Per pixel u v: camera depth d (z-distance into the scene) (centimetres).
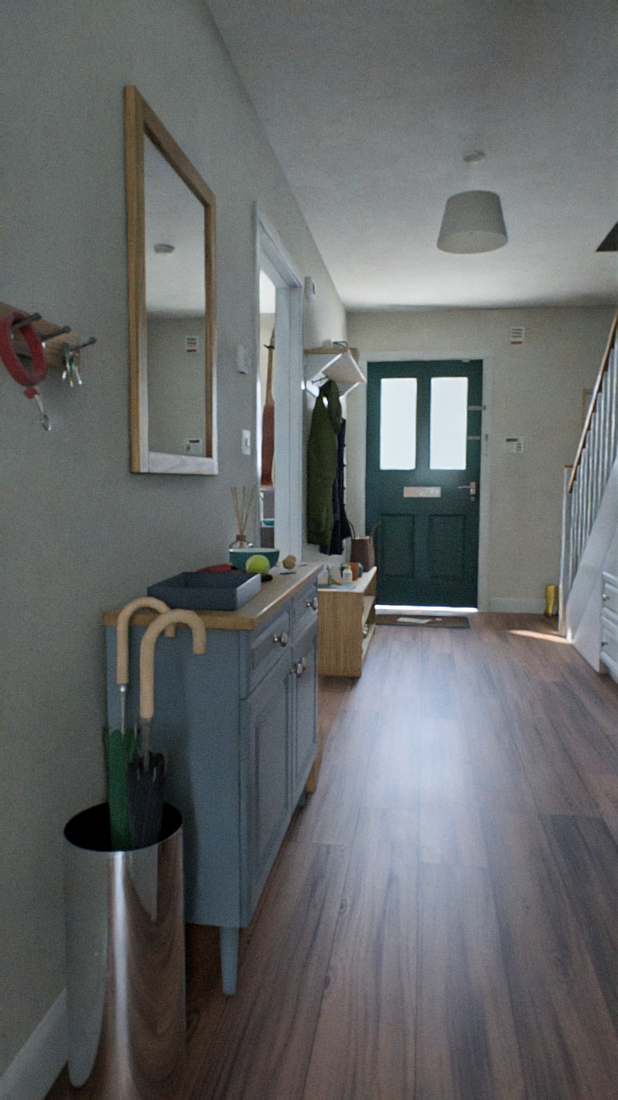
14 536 117.9
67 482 135.1
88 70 140.6
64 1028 134.4
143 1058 120.0
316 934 173.6
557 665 429.8
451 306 580.2
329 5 214.0
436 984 156.5
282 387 381.9
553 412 587.1
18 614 119.5
